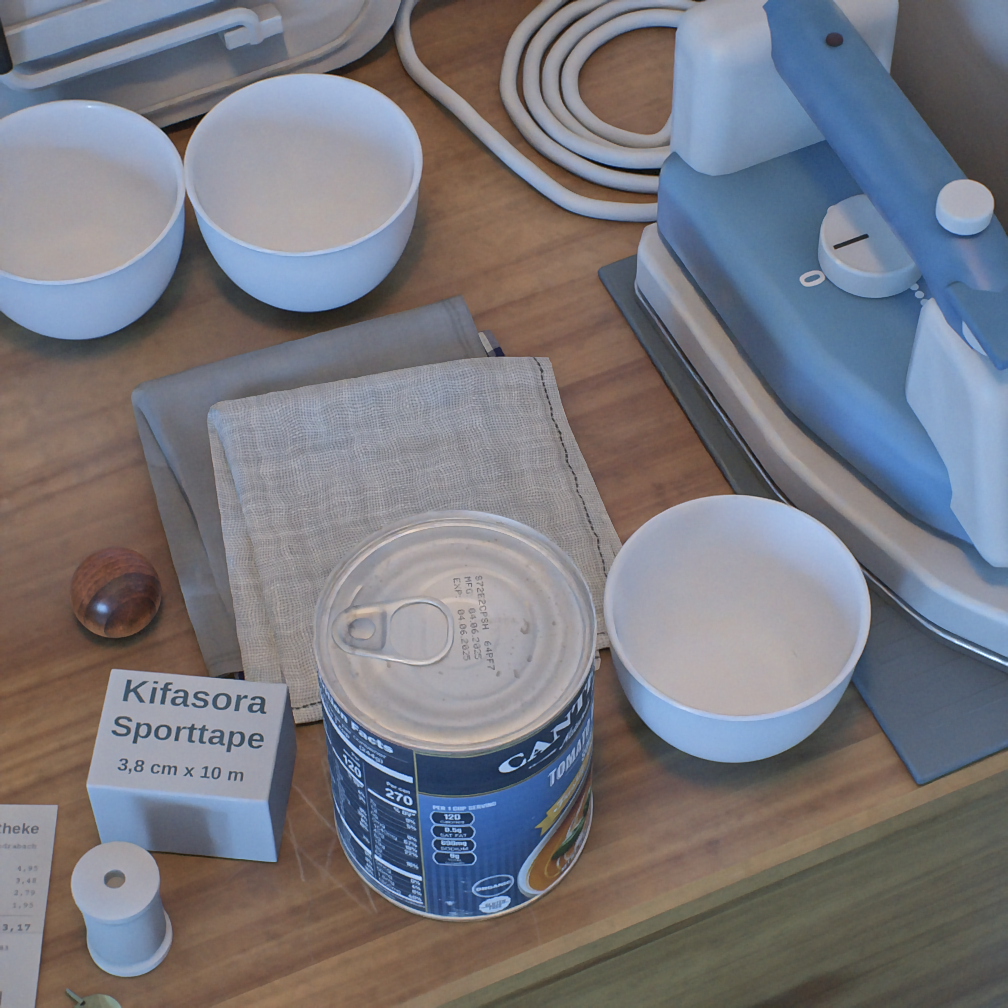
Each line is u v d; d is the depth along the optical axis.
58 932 0.969
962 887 1.087
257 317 1.115
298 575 1.031
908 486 0.997
